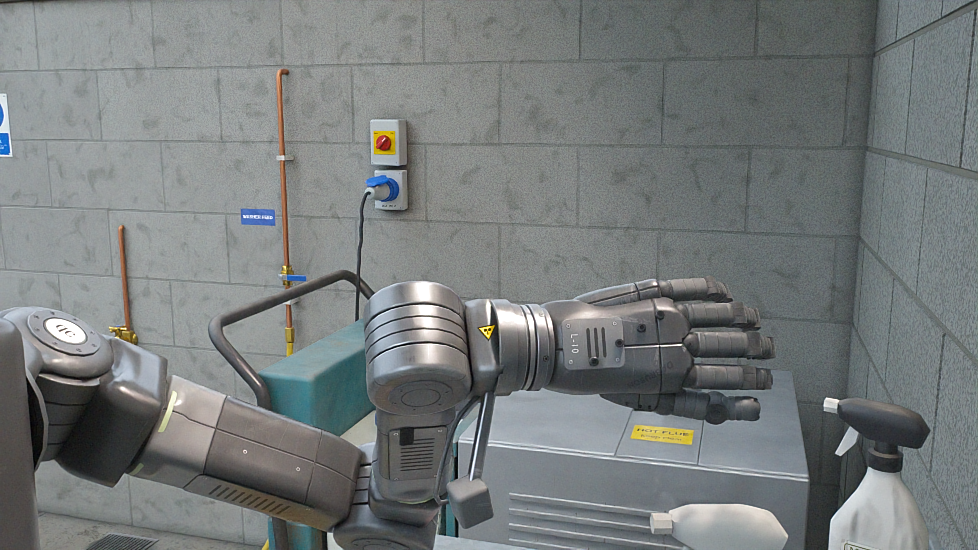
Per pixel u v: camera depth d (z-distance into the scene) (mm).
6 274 3001
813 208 2199
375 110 2499
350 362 1818
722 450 1516
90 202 2846
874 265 1901
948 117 1272
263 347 2748
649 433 1596
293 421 765
